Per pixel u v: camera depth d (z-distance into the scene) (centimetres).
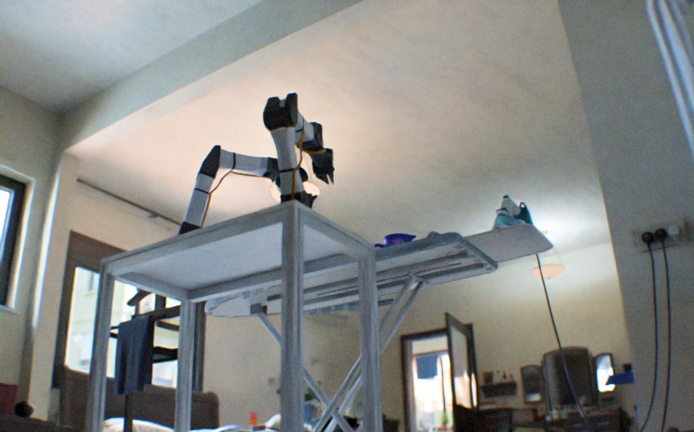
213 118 480.5
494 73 433.9
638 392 186.8
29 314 402.6
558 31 390.9
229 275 212.8
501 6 370.2
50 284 409.8
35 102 447.7
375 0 314.3
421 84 445.9
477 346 804.8
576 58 236.5
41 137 446.4
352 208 640.2
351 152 534.9
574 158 549.7
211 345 658.2
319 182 585.3
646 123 212.6
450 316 748.0
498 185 598.0
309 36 339.7
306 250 192.2
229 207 631.5
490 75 436.1
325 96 457.8
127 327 259.8
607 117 221.9
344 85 445.6
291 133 188.3
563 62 421.2
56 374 494.4
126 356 254.5
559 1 248.8
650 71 217.2
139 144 512.4
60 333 507.9
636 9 227.6
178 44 397.4
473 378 793.5
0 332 383.7
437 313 852.6
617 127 218.6
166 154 529.4
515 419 702.2
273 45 345.9
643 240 197.9
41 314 398.1
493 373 780.7
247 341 707.3
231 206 629.4
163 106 397.5
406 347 867.2
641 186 207.1
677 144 203.8
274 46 346.7
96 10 362.4
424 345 1084.2
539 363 751.6
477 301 825.2
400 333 874.6
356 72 431.7
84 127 437.2
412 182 589.1
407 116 484.6
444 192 610.2
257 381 704.5
